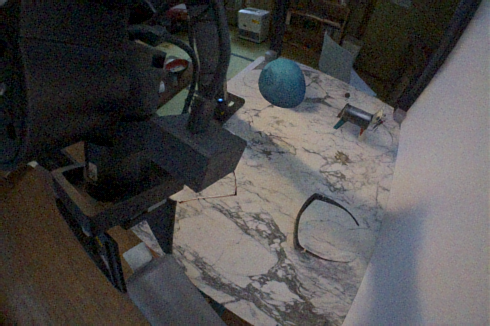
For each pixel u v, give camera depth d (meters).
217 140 0.102
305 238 0.417
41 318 0.838
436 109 0.383
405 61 1.570
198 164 0.088
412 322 0.172
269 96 0.611
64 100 0.053
